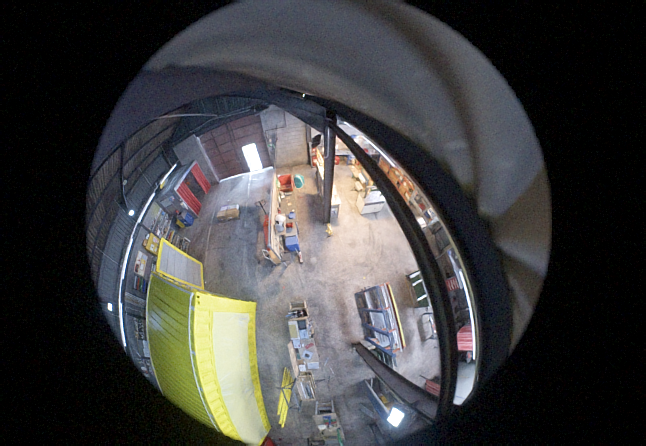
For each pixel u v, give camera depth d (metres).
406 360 2.120
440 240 4.480
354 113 1.117
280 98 1.714
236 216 5.475
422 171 0.551
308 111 2.005
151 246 2.964
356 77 0.168
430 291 0.630
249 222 5.500
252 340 2.631
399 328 1.813
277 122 5.444
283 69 0.269
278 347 2.786
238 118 4.698
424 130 0.264
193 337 0.936
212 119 4.069
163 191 3.850
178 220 4.956
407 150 0.628
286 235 4.441
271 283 4.051
